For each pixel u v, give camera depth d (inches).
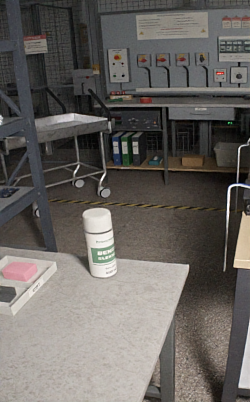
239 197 132.94
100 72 150.82
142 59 140.86
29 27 238.89
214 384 59.63
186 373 62.39
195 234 109.49
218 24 131.40
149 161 147.79
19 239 111.80
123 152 147.58
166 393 49.70
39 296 37.97
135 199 135.87
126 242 107.23
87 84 155.29
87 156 190.78
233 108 127.82
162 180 152.73
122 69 144.65
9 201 80.34
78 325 33.65
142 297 37.15
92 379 27.64
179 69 142.65
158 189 143.79
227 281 87.23
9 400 25.78
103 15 139.61
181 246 103.57
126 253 101.64
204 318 75.72
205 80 142.18
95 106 139.14
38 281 38.91
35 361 29.56
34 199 85.61
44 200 89.55
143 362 29.10
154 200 134.18
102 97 156.73
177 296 37.03
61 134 116.64
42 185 88.15
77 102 233.34
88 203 134.56
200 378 61.10
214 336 70.60
